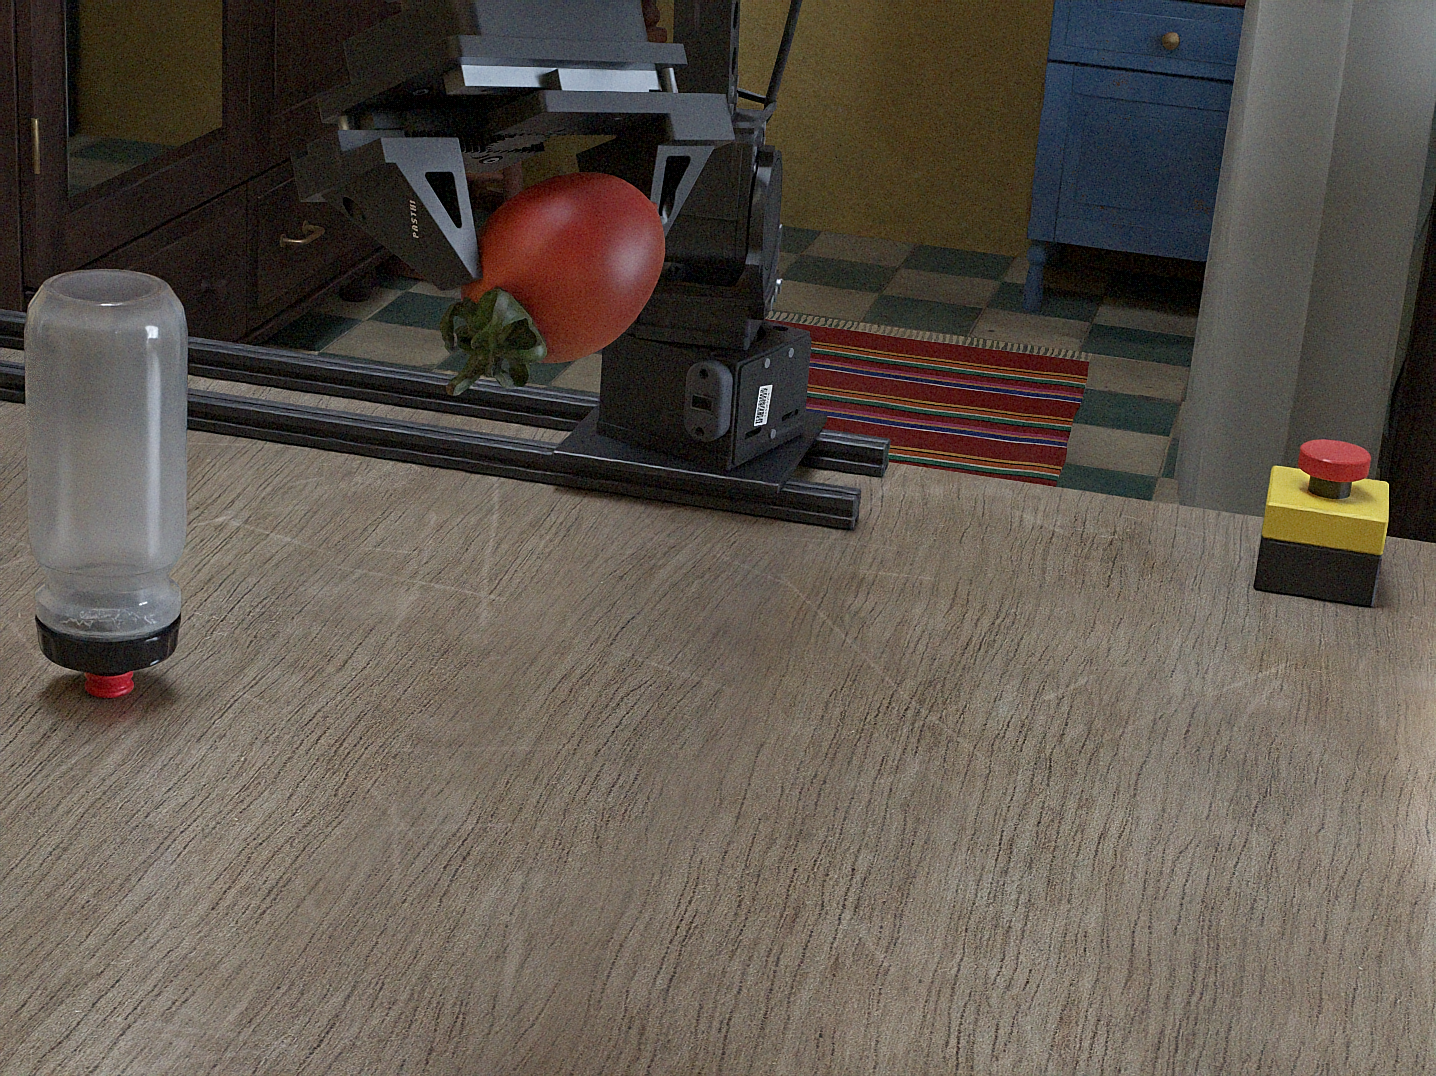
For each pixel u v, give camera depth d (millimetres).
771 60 5176
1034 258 4788
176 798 1154
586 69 827
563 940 1063
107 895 1071
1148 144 4643
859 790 1208
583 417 1644
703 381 1502
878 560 1478
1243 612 1444
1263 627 1425
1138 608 1438
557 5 824
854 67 5138
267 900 1076
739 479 1512
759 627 1377
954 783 1221
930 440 4091
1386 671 1380
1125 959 1080
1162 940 1097
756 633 1370
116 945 1035
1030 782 1228
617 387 1551
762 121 1445
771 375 1536
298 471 1547
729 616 1388
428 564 1427
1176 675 1356
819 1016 1022
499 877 1108
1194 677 1356
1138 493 3939
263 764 1190
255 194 3938
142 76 3501
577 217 811
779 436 1564
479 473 1565
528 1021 1004
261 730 1223
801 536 1505
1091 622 1415
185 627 1326
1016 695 1319
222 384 1686
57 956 1024
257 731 1221
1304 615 1446
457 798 1173
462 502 1518
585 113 821
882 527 1528
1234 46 4540
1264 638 1411
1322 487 1468
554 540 1473
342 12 4165
